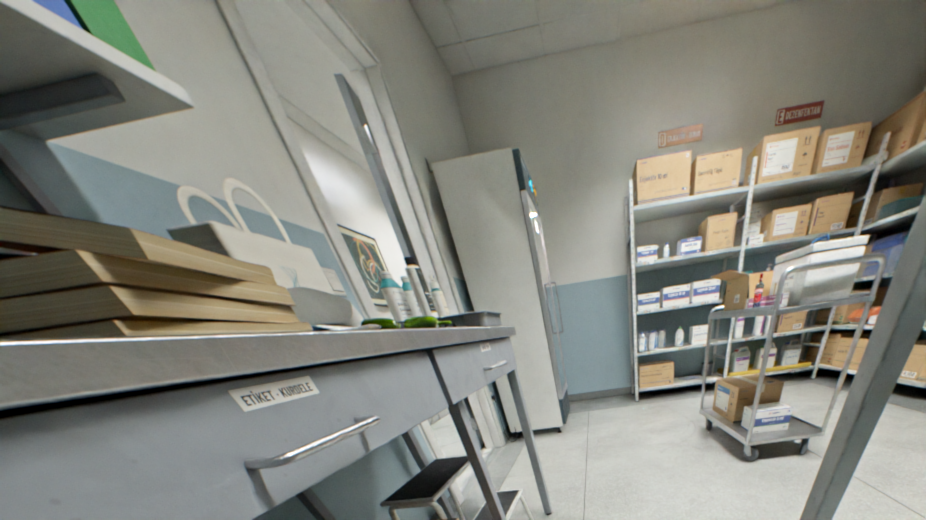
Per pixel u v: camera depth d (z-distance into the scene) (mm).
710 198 2469
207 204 729
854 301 1303
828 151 2324
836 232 2562
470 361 713
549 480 1923
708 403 2985
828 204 2487
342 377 352
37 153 506
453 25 1966
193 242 596
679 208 2599
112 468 182
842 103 2424
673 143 2544
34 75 409
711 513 1393
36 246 215
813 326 3259
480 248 1971
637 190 2438
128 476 188
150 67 448
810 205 2496
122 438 187
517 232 1925
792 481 1542
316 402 317
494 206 1853
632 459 2041
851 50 2273
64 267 212
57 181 522
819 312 3199
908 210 2197
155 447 200
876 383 306
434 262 1881
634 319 2937
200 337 219
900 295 270
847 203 2481
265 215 860
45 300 217
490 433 2564
